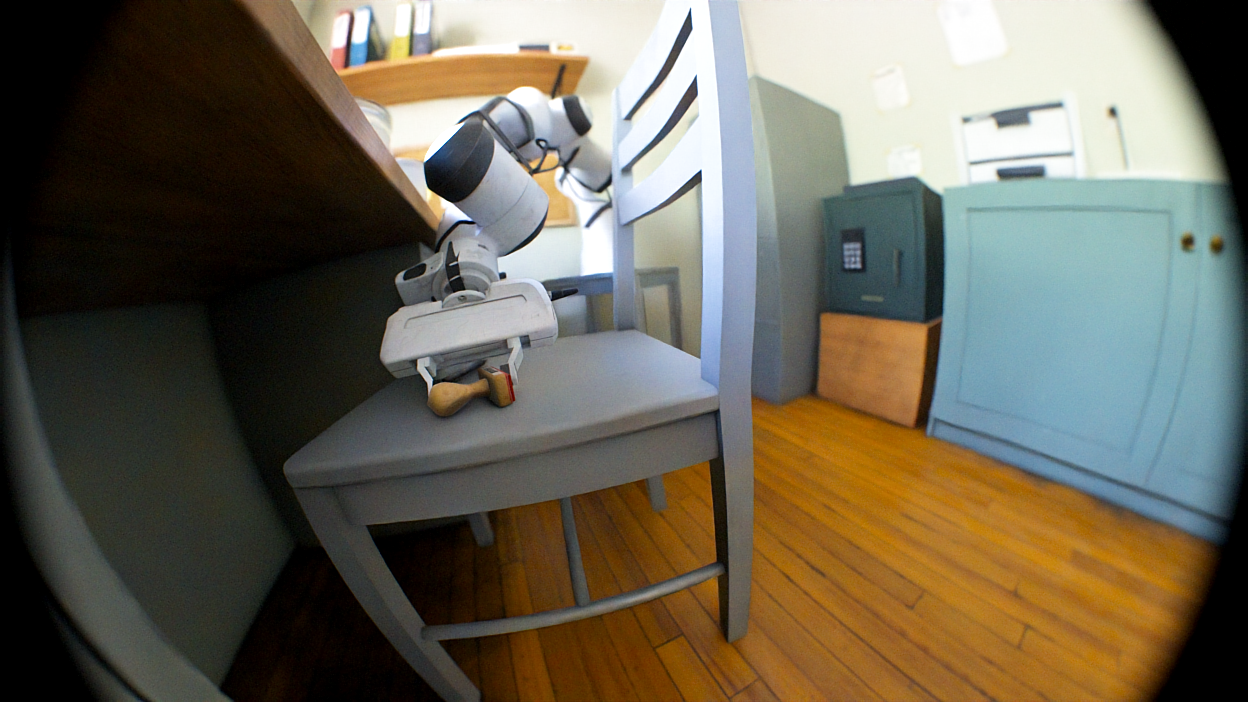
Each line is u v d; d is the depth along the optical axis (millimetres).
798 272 1122
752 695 292
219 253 234
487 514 759
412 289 334
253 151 119
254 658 231
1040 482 409
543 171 426
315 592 435
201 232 166
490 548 642
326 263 510
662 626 436
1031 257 407
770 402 1254
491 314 328
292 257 395
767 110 940
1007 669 150
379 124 385
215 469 363
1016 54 343
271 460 502
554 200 1180
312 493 186
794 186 1046
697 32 215
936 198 739
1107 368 253
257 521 447
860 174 1137
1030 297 430
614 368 366
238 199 160
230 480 400
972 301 586
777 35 1202
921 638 275
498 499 244
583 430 238
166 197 90
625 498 800
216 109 67
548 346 547
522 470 244
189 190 105
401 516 224
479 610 474
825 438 918
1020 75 370
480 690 320
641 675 352
